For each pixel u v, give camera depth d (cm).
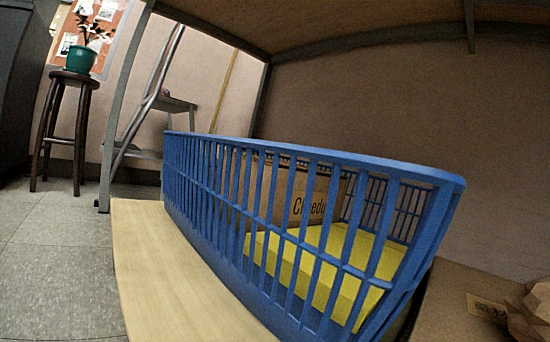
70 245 39.1
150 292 17.0
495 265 32.4
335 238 35.2
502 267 30.9
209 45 122.9
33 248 30.6
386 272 24.0
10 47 33.4
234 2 59.1
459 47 41.5
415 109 52.7
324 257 11.5
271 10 61.3
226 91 137.6
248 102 115.9
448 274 23.6
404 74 55.1
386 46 59.4
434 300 16.8
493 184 35.8
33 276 24.0
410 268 8.2
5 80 35.8
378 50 61.7
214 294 19.7
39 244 33.0
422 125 51.1
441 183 7.2
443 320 13.3
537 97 26.0
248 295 17.8
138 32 57.9
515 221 30.4
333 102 74.8
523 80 28.5
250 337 14.9
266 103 103.8
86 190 78.6
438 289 19.2
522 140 30.1
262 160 15.7
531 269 24.8
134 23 89.7
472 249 37.8
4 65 33.8
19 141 56.0
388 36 54.0
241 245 18.2
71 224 48.1
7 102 39.9
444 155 46.1
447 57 44.6
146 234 28.2
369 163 9.3
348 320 10.1
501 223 33.1
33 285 22.2
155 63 104.8
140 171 112.8
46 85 68.1
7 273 20.0
